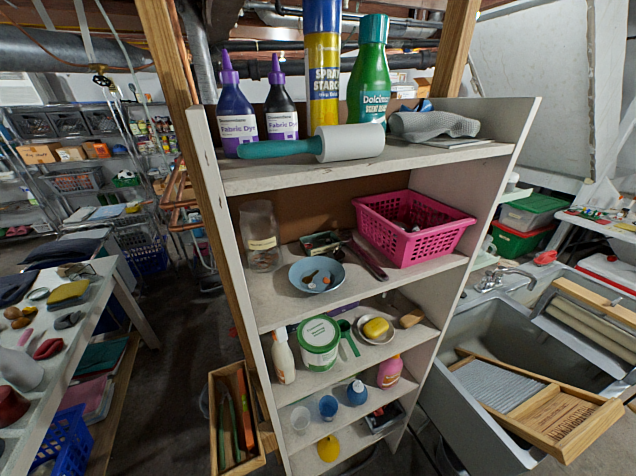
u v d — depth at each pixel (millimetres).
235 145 391
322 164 361
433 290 771
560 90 1860
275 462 1342
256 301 501
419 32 1855
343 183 673
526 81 1979
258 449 661
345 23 1628
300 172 326
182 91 397
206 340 2029
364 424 1152
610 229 2036
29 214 3613
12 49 1045
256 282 553
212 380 802
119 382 1506
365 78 412
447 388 902
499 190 521
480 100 514
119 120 3255
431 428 1464
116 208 2402
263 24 1936
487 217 557
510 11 1734
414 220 747
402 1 1536
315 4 363
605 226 2085
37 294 1244
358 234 735
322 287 528
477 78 2263
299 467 1023
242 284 374
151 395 1659
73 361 1051
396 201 754
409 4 1560
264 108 409
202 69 1496
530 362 1142
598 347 931
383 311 855
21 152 2937
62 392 959
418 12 1887
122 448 1409
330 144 338
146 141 3472
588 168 2327
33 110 3125
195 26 1388
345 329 790
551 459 1330
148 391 1683
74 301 1178
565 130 2134
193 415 1549
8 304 1182
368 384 966
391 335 753
